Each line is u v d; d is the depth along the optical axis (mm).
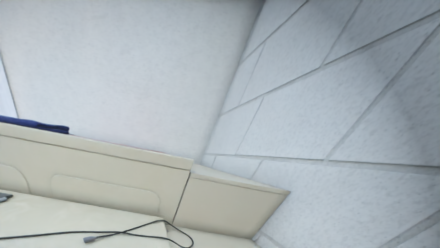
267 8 582
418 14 227
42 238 255
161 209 432
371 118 258
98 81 808
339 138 297
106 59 756
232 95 742
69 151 354
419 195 202
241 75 690
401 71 236
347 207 269
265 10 593
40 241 248
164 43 710
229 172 658
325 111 328
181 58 735
